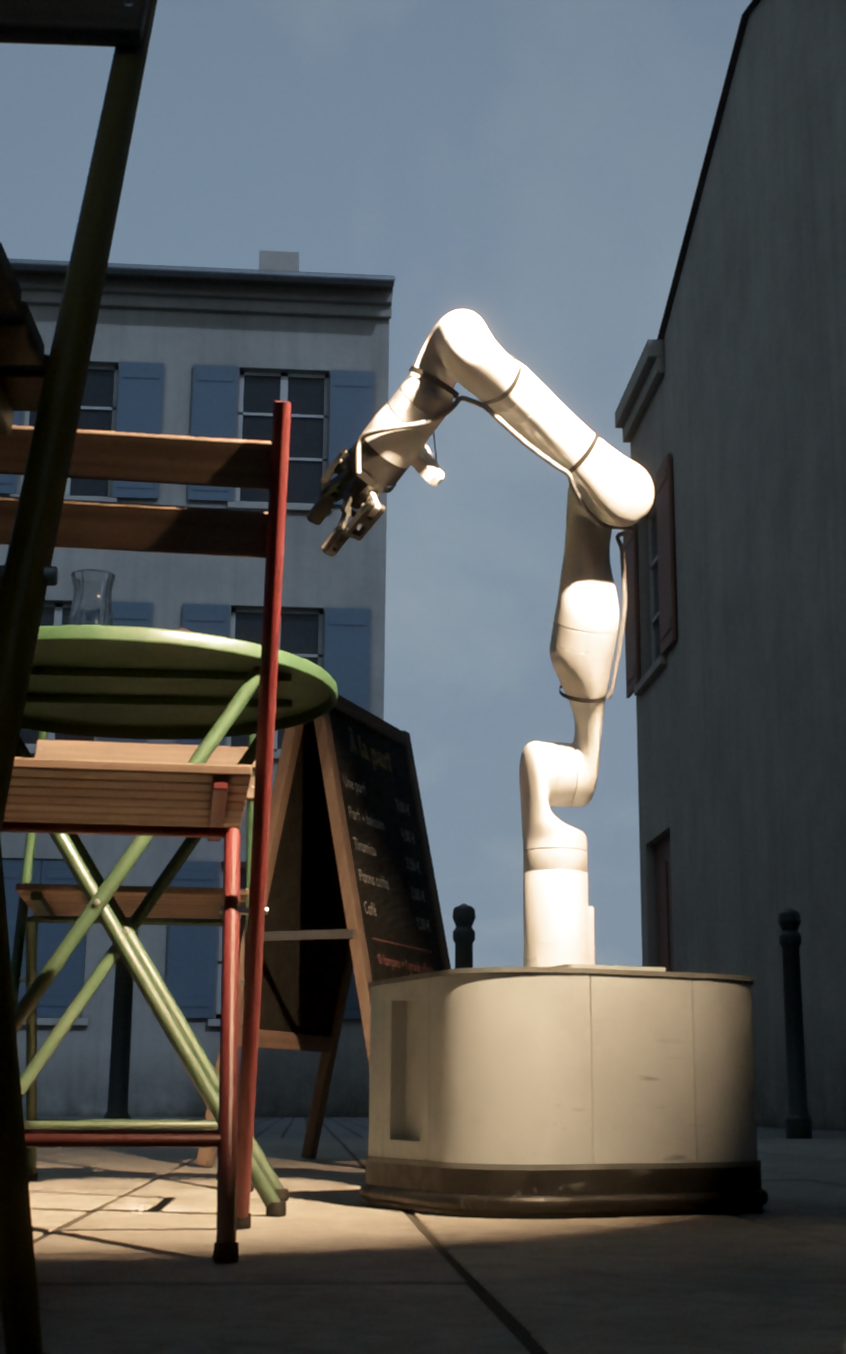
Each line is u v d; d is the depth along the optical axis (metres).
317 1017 4.147
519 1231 1.845
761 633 10.977
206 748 2.184
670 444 13.968
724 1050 2.201
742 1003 2.247
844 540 9.296
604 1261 1.497
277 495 1.698
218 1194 1.521
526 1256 1.542
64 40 0.889
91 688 2.422
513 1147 2.067
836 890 9.286
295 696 2.467
